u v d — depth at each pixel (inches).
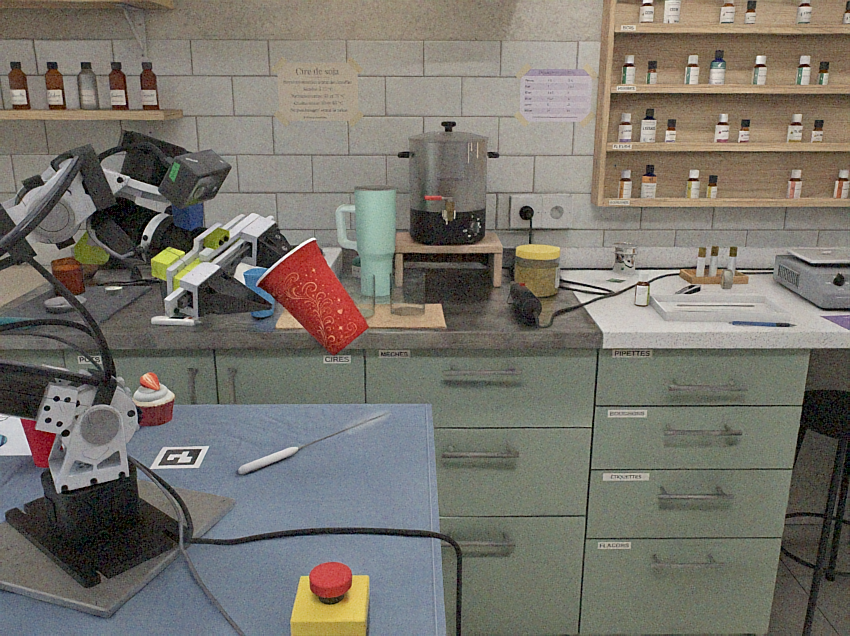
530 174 83.00
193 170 30.51
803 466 93.50
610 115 81.00
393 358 64.99
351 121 81.07
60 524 34.59
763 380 65.99
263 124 81.10
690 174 81.10
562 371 65.52
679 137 81.73
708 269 81.66
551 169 82.82
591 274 82.68
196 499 38.79
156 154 31.64
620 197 81.23
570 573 71.22
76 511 33.62
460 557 36.26
